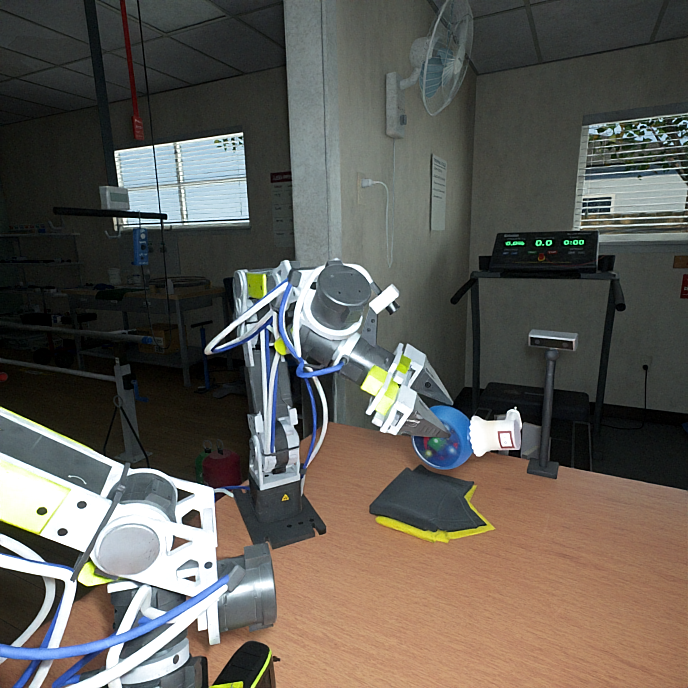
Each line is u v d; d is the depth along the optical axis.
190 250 4.830
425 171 2.427
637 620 0.630
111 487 0.395
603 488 0.950
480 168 3.412
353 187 1.684
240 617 0.395
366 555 0.765
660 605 0.654
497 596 0.674
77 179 5.368
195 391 4.101
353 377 0.558
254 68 3.991
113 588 0.374
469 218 3.472
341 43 1.522
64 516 0.334
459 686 0.542
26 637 0.418
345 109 1.582
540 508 0.885
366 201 1.795
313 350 0.570
